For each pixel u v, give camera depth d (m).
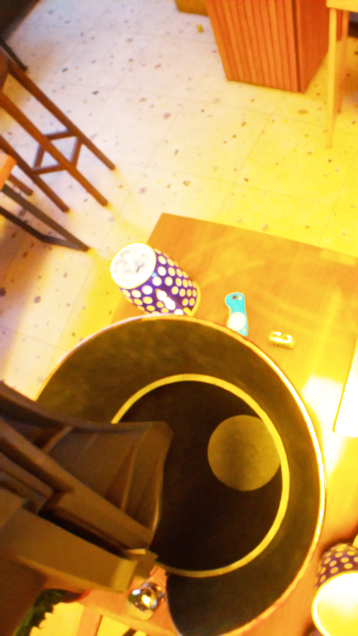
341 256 0.358
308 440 0.134
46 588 0.078
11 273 1.103
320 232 1.153
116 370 0.157
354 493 0.332
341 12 1.159
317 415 0.339
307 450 0.139
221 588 0.159
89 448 0.094
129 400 0.183
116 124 1.193
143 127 1.194
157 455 0.139
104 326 1.091
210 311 0.347
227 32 1.011
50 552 0.057
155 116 1.202
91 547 0.069
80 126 1.189
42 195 1.145
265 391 0.159
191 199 1.156
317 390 0.341
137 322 0.133
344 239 1.153
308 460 0.140
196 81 1.231
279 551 0.157
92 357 0.139
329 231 1.155
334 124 1.218
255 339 0.345
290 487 0.181
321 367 0.344
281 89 1.235
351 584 0.307
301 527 0.144
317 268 0.356
